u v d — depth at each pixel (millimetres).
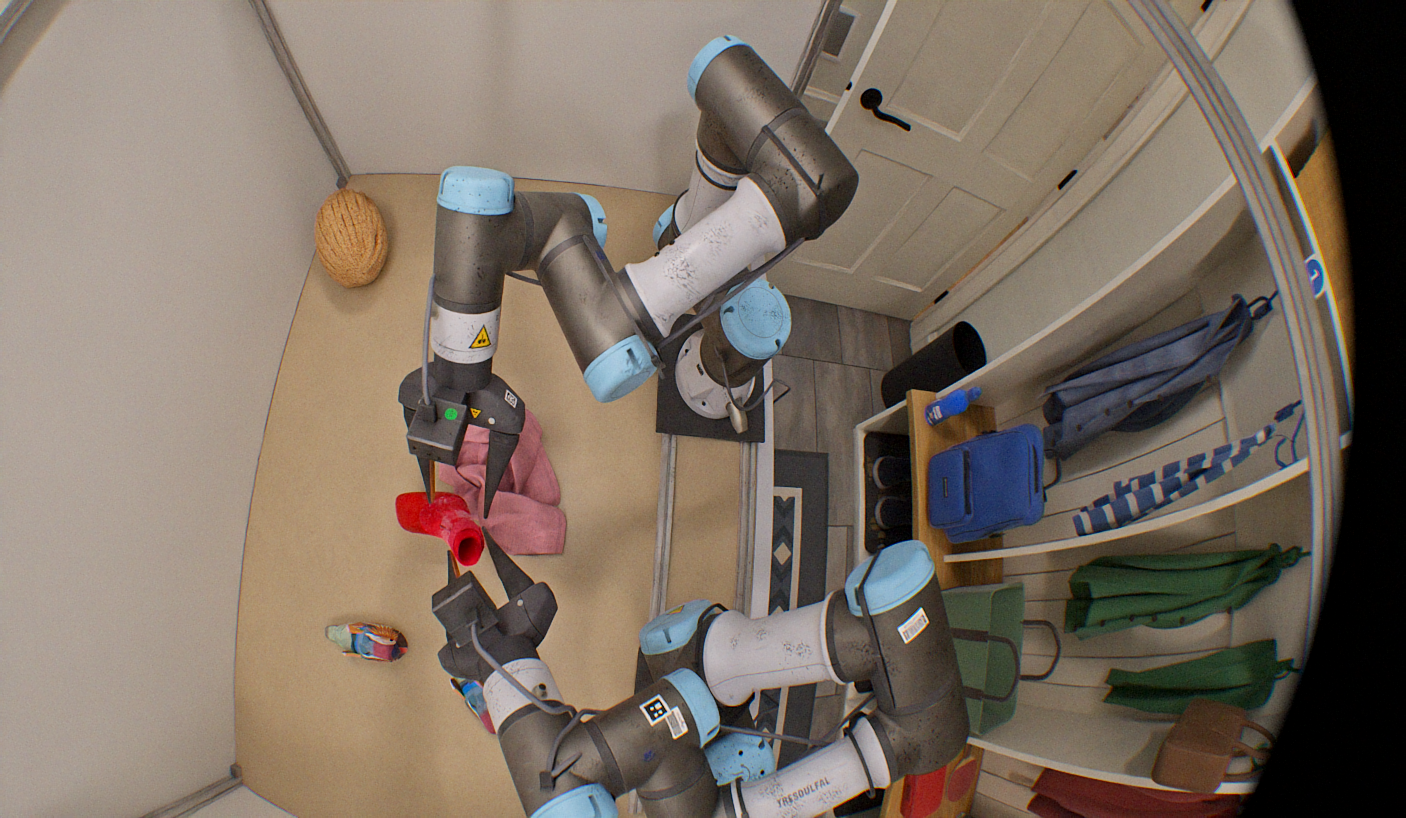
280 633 556
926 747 196
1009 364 866
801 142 300
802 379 1661
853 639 258
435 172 845
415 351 724
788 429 1595
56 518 227
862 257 1457
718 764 339
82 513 269
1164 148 365
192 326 479
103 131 265
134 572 344
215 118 455
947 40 670
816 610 308
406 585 601
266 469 646
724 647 359
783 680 308
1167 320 419
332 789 470
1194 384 311
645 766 247
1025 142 782
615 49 574
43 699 135
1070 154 718
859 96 896
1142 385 457
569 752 249
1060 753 358
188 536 463
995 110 754
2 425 161
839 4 419
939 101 817
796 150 302
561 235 371
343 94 660
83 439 282
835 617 280
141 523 370
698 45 547
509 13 533
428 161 817
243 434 609
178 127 388
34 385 209
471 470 597
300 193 709
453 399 370
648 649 411
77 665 207
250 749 472
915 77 794
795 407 1623
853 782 213
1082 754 299
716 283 342
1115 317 544
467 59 605
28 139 160
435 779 498
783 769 254
